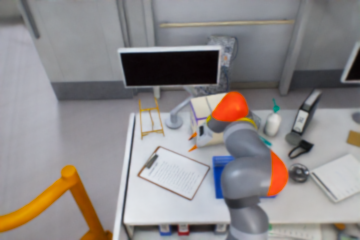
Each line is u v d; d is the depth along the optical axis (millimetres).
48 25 2953
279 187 1053
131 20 3016
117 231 1467
